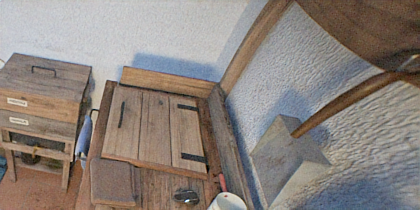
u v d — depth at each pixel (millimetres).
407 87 550
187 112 1033
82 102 1398
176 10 1214
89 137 1053
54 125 1392
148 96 1086
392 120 542
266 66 893
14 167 1780
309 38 759
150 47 1357
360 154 556
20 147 1573
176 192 801
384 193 516
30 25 1401
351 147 571
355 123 580
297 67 758
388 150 529
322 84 669
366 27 586
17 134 1531
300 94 717
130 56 1411
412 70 502
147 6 1226
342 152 580
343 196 558
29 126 1434
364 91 478
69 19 1340
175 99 1085
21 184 1877
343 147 581
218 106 1003
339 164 579
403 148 518
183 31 1270
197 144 918
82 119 1449
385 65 530
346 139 582
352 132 578
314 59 717
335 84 643
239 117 992
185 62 1374
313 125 526
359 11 614
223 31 1236
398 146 523
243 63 991
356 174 551
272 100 817
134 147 887
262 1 1047
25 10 1351
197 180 838
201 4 1180
